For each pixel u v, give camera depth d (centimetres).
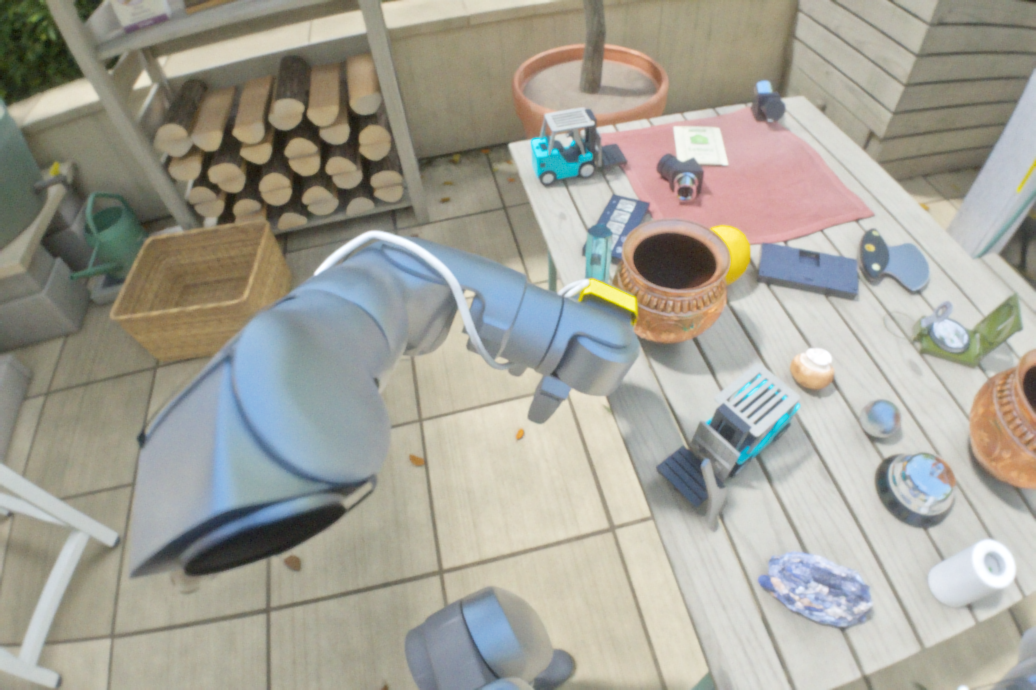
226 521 15.4
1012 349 63.2
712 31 204.8
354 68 170.1
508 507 129.4
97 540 122.6
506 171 212.1
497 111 212.7
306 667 109.8
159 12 133.1
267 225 163.7
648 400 62.5
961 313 67.0
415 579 120.6
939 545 49.7
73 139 176.9
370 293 26.9
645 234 61.4
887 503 52.3
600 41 155.2
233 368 16.9
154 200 205.0
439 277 33.8
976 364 61.0
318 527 20.5
